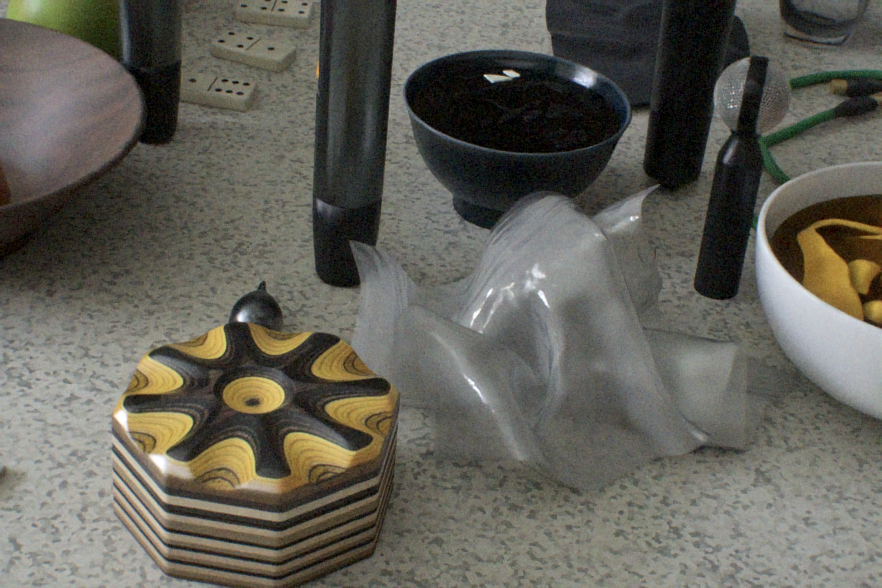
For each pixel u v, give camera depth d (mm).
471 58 973
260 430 688
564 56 1124
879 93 1099
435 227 938
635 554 731
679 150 968
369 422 708
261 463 672
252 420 693
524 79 968
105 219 918
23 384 795
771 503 766
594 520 747
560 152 883
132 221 919
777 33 1184
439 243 925
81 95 929
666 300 896
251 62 1078
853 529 756
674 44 937
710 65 941
